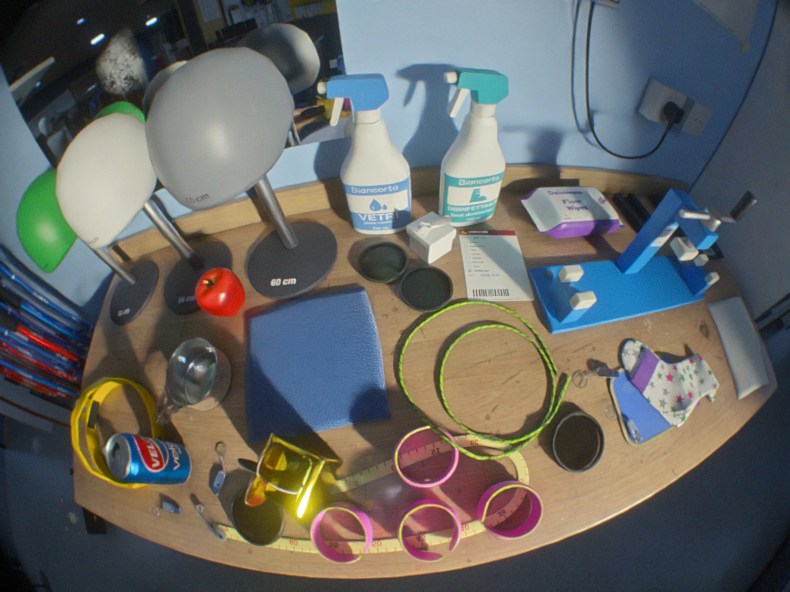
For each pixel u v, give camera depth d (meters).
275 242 0.467
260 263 0.445
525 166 0.495
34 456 0.699
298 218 0.511
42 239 0.174
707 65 0.234
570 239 0.477
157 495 0.254
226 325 0.398
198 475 0.281
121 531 0.709
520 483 0.265
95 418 0.290
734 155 0.365
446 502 0.281
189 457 0.283
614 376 0.338
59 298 0.518
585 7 0.222
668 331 0.378
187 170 0.184
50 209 0.177
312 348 0.375
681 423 0.287
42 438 0.821
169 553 0.731
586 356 0.365
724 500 0.748
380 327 0.395
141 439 0.217
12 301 0.223
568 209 0.444
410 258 0.455
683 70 0.269
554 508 0.267
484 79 0.273
